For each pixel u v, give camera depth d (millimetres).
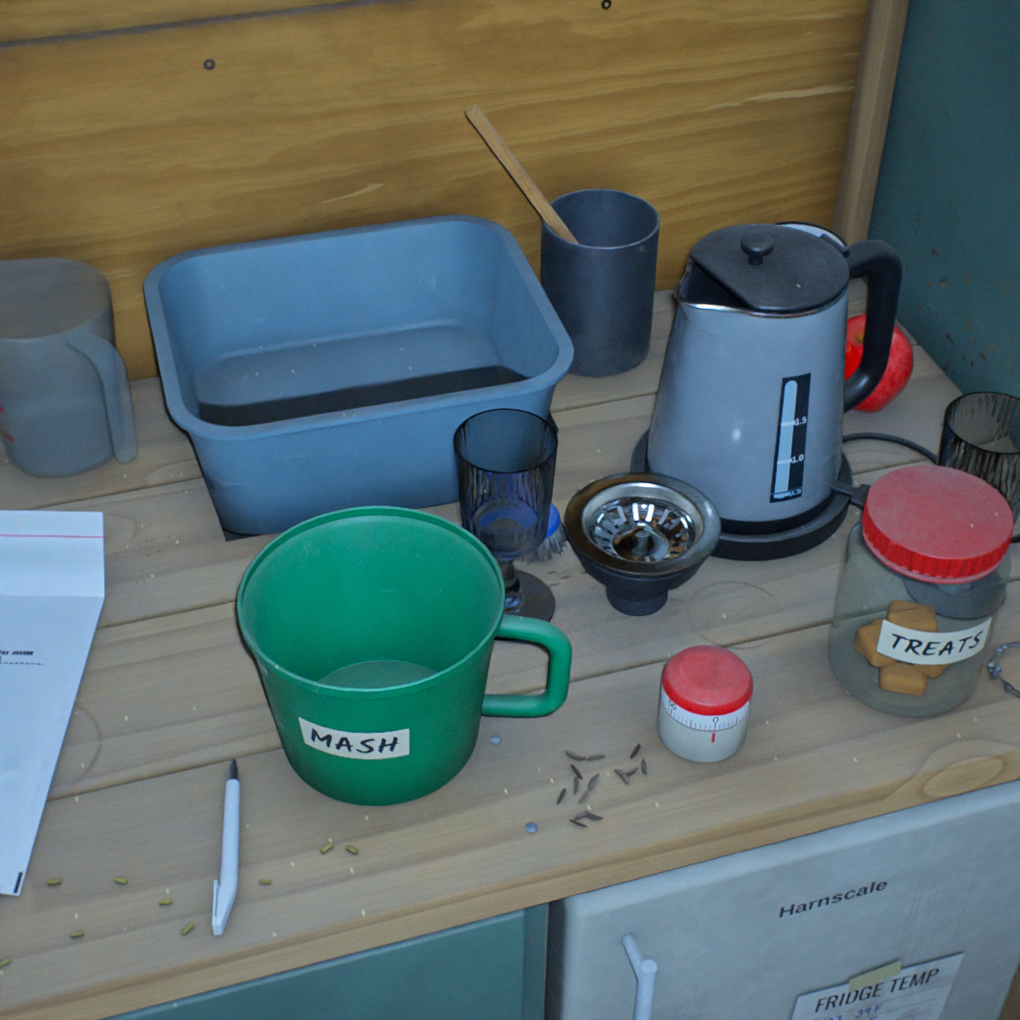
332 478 1235
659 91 1409
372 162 1366
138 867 1024
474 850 1037
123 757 1093
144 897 1007
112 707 1128
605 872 1048
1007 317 1331
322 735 1008
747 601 1216
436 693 987
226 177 1334
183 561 1244
